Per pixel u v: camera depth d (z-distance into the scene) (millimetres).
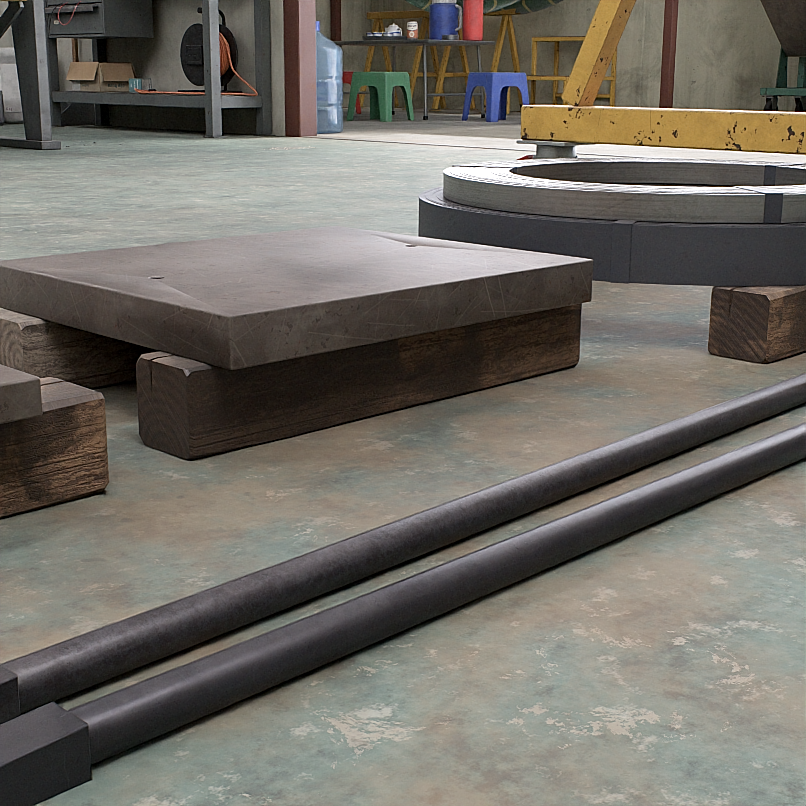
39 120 4543
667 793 514
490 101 7241
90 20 5911
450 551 772
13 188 3086
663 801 509
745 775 528
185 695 554
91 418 853
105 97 5933
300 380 1004
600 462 882
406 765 534
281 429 999
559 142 2219
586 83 2188
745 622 675
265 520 823
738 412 1019
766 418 1072
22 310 1127
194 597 641
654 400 1129
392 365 1072
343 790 515
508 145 4980
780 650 642
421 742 552
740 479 879
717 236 1283
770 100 7267
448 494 876
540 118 2258
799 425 963
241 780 522
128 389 1158
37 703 571
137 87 5991
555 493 843
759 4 7762
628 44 8470
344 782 521
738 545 784
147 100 5699
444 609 673
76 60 6576
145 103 5714
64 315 1077
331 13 9735
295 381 1000
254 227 2350
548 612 686
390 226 2376
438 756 541
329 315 978
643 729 564
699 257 1290
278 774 527
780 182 1688
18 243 2118
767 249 1288
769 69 7788
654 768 533
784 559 762
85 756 517
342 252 1231
